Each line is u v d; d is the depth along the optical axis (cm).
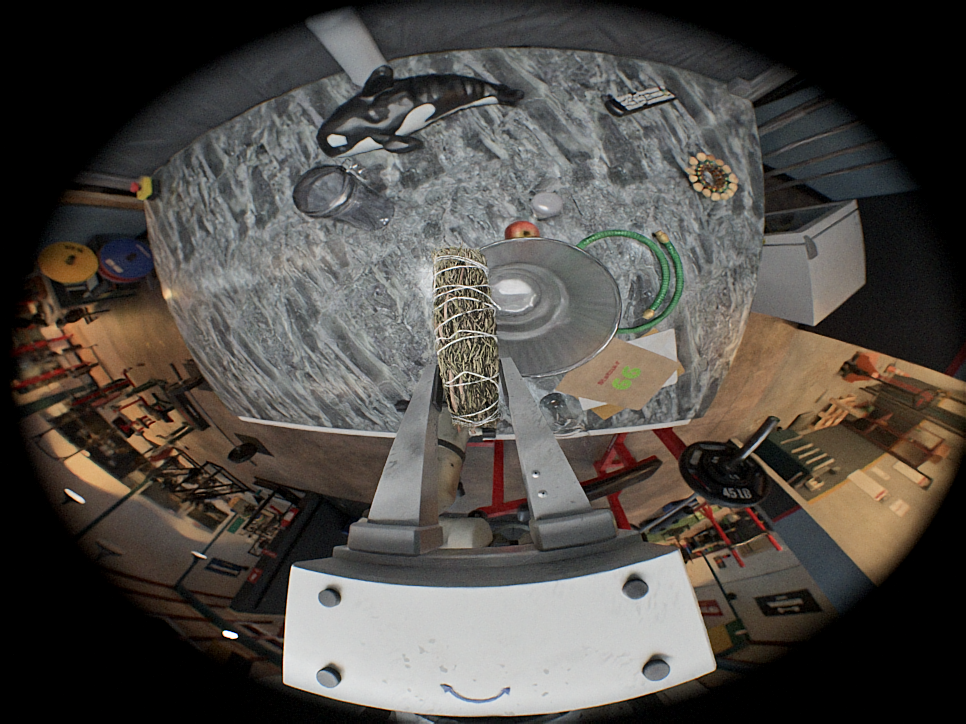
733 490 55.4
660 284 41.4
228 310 44.8
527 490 7.1
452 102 19.3
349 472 239.1
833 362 141.5
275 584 131.4
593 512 5.4
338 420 64.7
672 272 39.8
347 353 51.8
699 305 43.1
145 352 153.5
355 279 42.4
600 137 25.2
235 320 46.5
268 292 42.9
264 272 40.1
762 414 181.7
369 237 37.7
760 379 155.2
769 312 63.5
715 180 26.7
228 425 214.1
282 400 61.7
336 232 36.6
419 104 18.2
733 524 450.4
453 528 24.2
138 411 255.8
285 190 29.8
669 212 32.8
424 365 53.1
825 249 31.0
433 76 13.8
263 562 143.9
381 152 27.6
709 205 30.4
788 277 45.2
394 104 17.2
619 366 51.8
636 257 38.9
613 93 18.1
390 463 7.6
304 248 37.9
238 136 18.5
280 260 38.9
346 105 15.6
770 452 168.0
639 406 58.7
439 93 16.8
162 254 32.4
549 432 8.5
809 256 33.2
